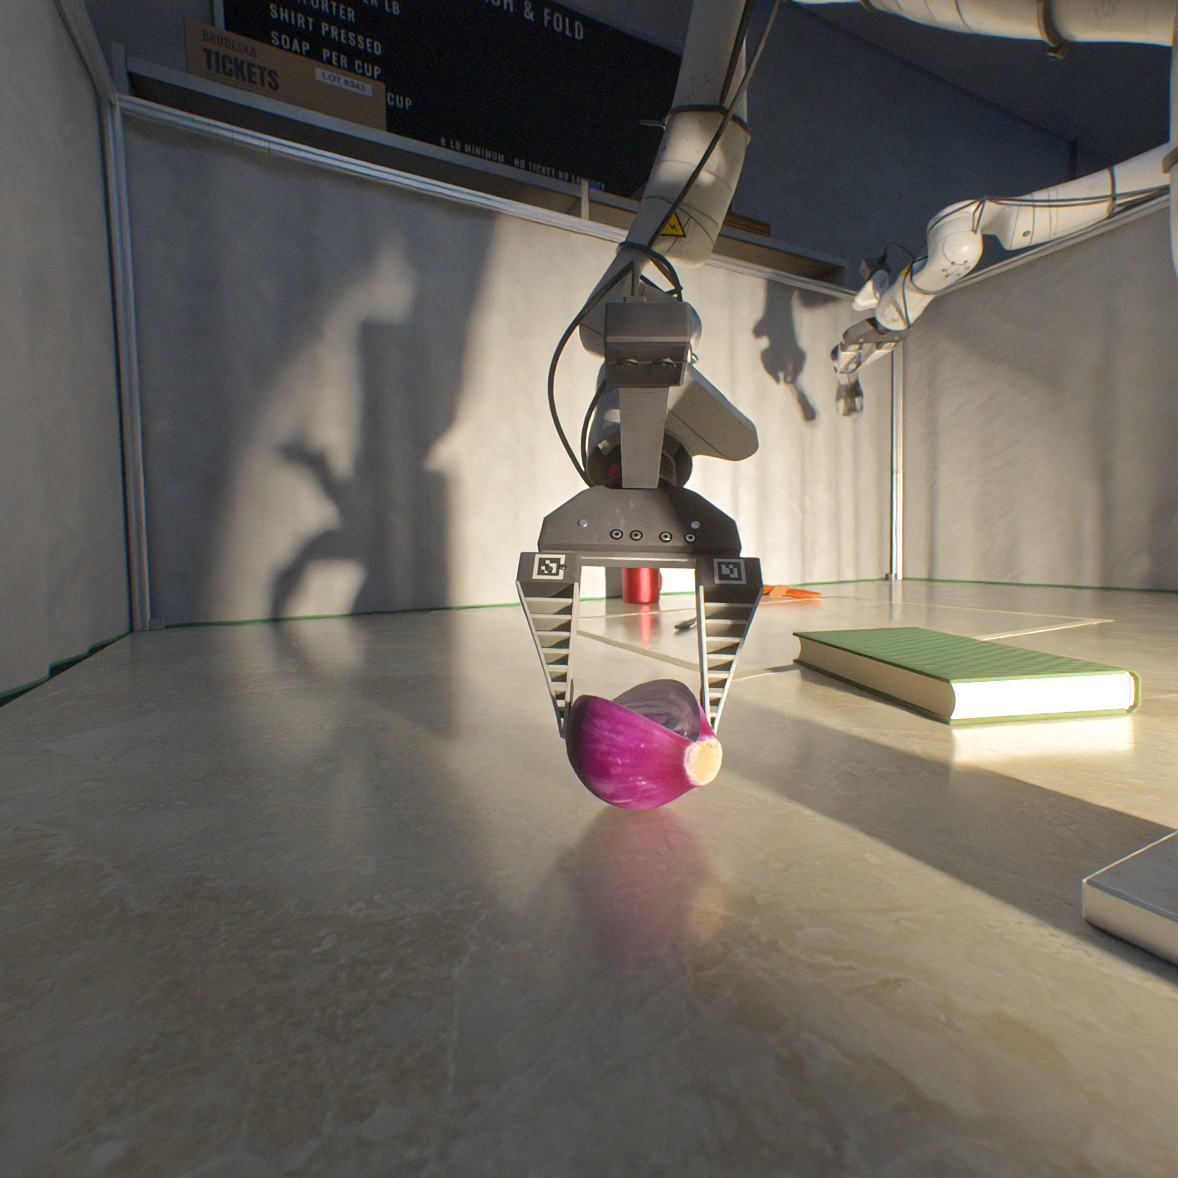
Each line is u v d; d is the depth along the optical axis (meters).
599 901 0.216
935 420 1.700
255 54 1.301
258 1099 0.141
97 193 0.869
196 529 0.999
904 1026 0.159
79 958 0.191
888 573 1.828
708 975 0.178
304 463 1.071
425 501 1.166
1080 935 0.195
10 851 0.260
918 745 0.371
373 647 0.761
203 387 0.994
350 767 0.350
